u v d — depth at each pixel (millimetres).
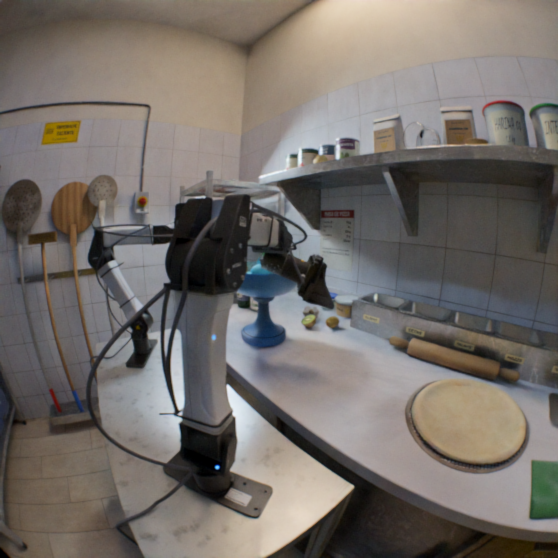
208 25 1189
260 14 1130
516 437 253
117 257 1321
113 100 1053
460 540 181
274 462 370
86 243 1163
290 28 1182
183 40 1207
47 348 1002
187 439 280
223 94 1576
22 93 533
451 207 749
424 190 822
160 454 347
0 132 515
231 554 172
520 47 303
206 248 271
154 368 650
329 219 1206
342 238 1159
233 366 635
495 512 133
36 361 933
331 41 978
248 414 507
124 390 517
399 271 953
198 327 272
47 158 857
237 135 1744
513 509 116
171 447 372
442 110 559
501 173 478
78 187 1040
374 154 665
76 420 958
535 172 369
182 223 295
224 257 260
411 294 920
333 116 1089
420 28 601
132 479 267
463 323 711
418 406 426
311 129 1215
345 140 839
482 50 447
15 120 579
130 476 272
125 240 633
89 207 1113
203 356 273
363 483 390
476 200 669
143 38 998
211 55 1403
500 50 385
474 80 536
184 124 1445
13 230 761
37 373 930
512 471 191
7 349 762
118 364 631
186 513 232
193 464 279
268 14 1134
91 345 1237
